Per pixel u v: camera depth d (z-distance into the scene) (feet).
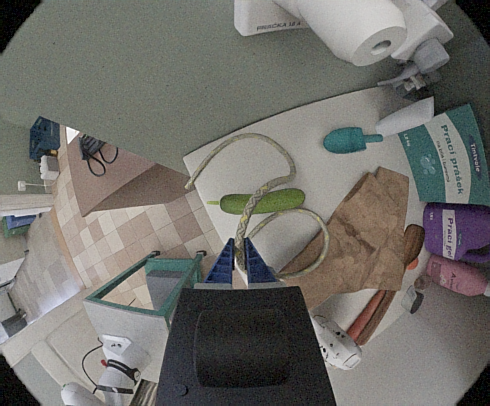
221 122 0.759
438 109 0.806
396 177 0.982
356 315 1.029
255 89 0.587
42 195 2.992
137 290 3.827
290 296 0.298
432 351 0.489
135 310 1.447
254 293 0.307
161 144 0.663
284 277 0.799
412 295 0.913
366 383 0.672
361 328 0.913
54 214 3.525
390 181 0.979
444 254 0.800
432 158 0.758
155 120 0.481
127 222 3.753
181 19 0.186
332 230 0.904
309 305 0.824
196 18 0.198
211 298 0.292
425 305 0.942
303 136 0.950
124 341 1.339
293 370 0.167
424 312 0.887
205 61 0.339
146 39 0.192
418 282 1.010
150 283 2.806
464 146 0.450
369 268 0.960
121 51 0.184
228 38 0.287
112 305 1.429
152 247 3.816
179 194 3.069
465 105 0.321
